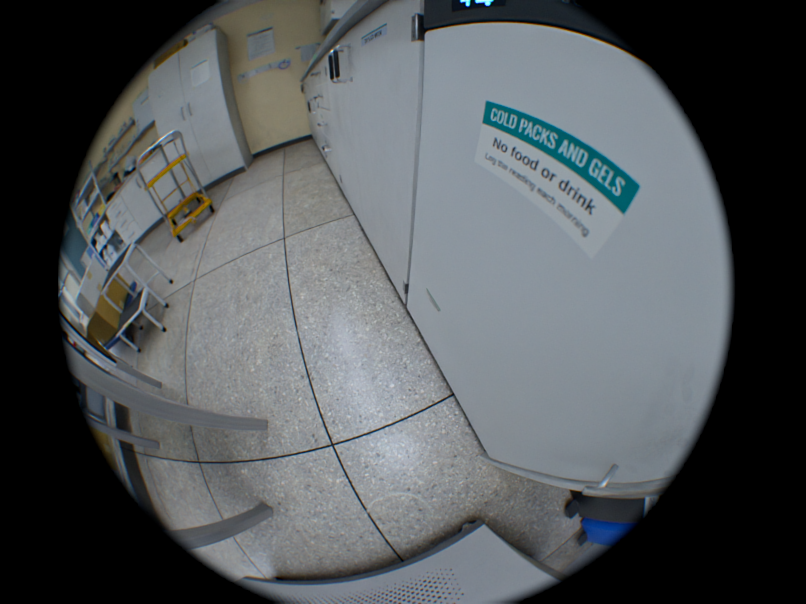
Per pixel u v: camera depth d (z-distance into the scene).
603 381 0.108
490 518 0.319
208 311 0.742
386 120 0.311
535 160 0.120
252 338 0.685
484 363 0.314
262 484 0.372
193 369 0.573
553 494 0.318
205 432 0.432
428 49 0.131
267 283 0.836
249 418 0.428
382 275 0.859
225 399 0.532
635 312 0.076
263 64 1.034
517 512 0.312
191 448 0.366
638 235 0.064
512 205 0.166
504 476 0.413
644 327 0.069
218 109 0.977
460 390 0.458
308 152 1.836
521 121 0.110
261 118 1.636
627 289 0.082
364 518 0.348
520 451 0.255
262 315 0.744
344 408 0.567
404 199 0.387
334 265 0.890
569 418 0.149
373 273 0.865
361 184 0.650
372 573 0.149
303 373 0.625
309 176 1.438
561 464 0.153
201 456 0.362
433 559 0.175
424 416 0.556
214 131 1.138
